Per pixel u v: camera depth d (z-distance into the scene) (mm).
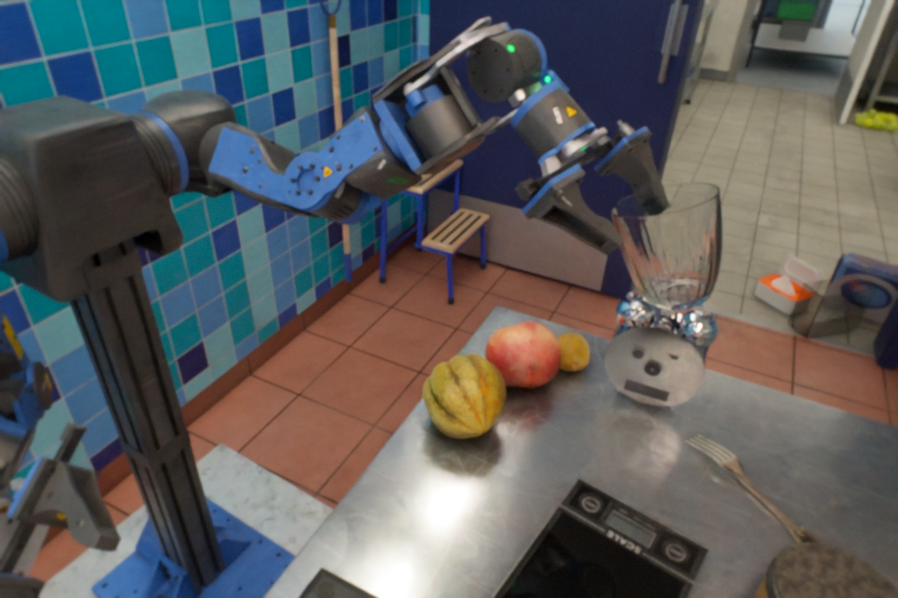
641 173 579
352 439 1913
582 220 508
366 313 2483
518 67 544
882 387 2201
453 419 675
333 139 600
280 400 2048
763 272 2860
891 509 654
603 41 2154
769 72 6255
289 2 1821
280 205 635
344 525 616
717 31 5688
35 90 1250
